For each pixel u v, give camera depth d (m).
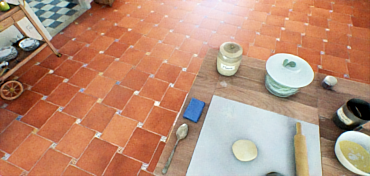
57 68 2.595
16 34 2.545
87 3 3.476
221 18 3.263
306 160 0.848
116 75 2.492
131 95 2.285
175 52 2.747
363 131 0.978
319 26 3.065
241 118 1.039
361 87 1.153
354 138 0.900
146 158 1.819
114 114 2.128
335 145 0.879
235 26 3.112
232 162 0.896
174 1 3.655
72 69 2.577
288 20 3.186
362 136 0.879
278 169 0.873
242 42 2.855
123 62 2.641
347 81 1.184
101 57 2.713
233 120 1.033
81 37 3.013
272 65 1.059
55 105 2.218
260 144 0.947
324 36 2.904
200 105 1.081
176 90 2.318
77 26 3.203
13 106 2.222
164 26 3.152
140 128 2.014
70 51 2.809
